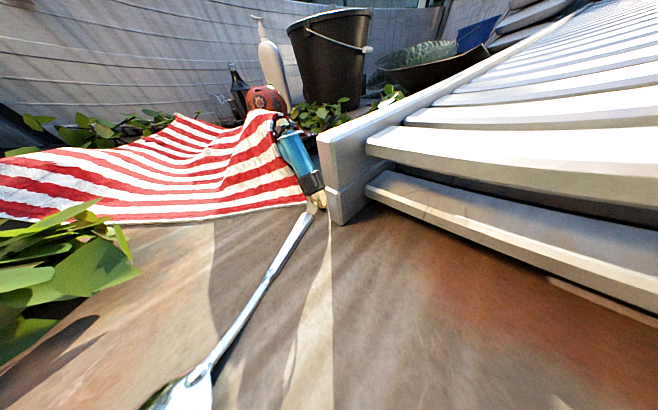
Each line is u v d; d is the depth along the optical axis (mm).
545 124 130
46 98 596
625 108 117
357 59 608
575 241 109
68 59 594
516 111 146
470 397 93
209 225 221
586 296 123
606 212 137
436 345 106
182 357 119
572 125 125
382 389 95
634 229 113
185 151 421
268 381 103
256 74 881
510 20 1410
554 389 96
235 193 262
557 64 252
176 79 715
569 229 115
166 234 218
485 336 108
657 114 112
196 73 743
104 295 164
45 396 122
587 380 98
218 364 112
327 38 531
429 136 134
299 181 199
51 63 586
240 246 186
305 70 628
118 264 155
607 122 119
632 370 102
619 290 99
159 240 211
